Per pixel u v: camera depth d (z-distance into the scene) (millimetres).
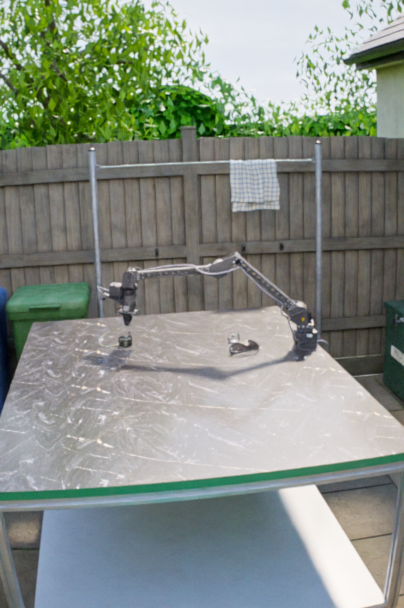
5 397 4021
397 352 4325
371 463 1843
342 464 1828
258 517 2618
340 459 1840
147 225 4370
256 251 4471
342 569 2225
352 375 4797
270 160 4027
